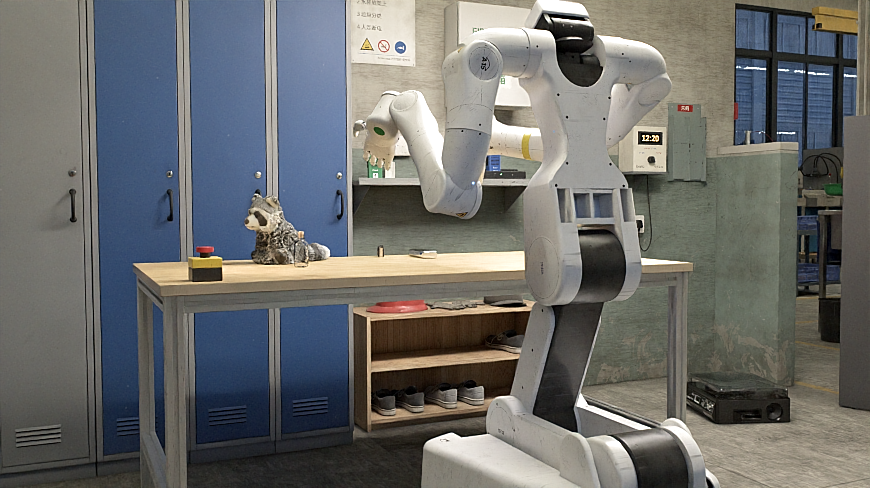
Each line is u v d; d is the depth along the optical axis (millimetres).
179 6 2785
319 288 1967
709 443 3101
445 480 1753
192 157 2823
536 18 1758
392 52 3584
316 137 3000
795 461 2882
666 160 4229
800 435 3203
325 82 3005
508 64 1667
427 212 3688
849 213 3591
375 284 2027
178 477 1867
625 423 1729
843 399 3636
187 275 2070
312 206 3004
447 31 3653
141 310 2465
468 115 1591
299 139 2974
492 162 3637
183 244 2822
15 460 2636
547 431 1687
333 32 3010
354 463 2876
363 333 3286
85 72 2674
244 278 1981
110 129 2712
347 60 3036
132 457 2782
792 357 4061
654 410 3596
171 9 2775
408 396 3406
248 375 2933
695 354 4360
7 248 2602
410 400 3397
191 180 2826
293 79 2956
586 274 1647
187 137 2813
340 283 1989
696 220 4326
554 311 1736
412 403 3388
